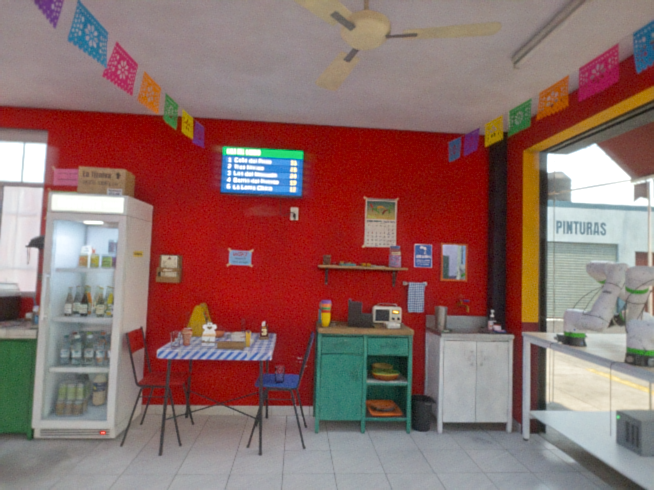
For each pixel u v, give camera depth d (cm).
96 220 307.4
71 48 258.7
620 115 275.3
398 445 315.3
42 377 298.8
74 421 298.9
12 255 365.3
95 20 190.8
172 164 373.0
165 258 363.7
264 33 234.6
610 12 204.3
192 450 295.1
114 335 304.2
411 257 386.3
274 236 377.0
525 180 357.2
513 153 375.1
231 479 257.7
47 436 300.0
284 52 255.1
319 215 381.4
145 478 255.1
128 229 315.2
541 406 352.0
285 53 256.3
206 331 314.2
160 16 221.3
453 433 341.8
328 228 381.4
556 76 273.7
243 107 348.8
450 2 201.4
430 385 368.6
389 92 308.6
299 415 370.5
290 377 333.1
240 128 379.6
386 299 382.4
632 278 253.9
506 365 347.7
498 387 345.9
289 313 374.6
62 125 366.9
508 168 383.2
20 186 368.9
